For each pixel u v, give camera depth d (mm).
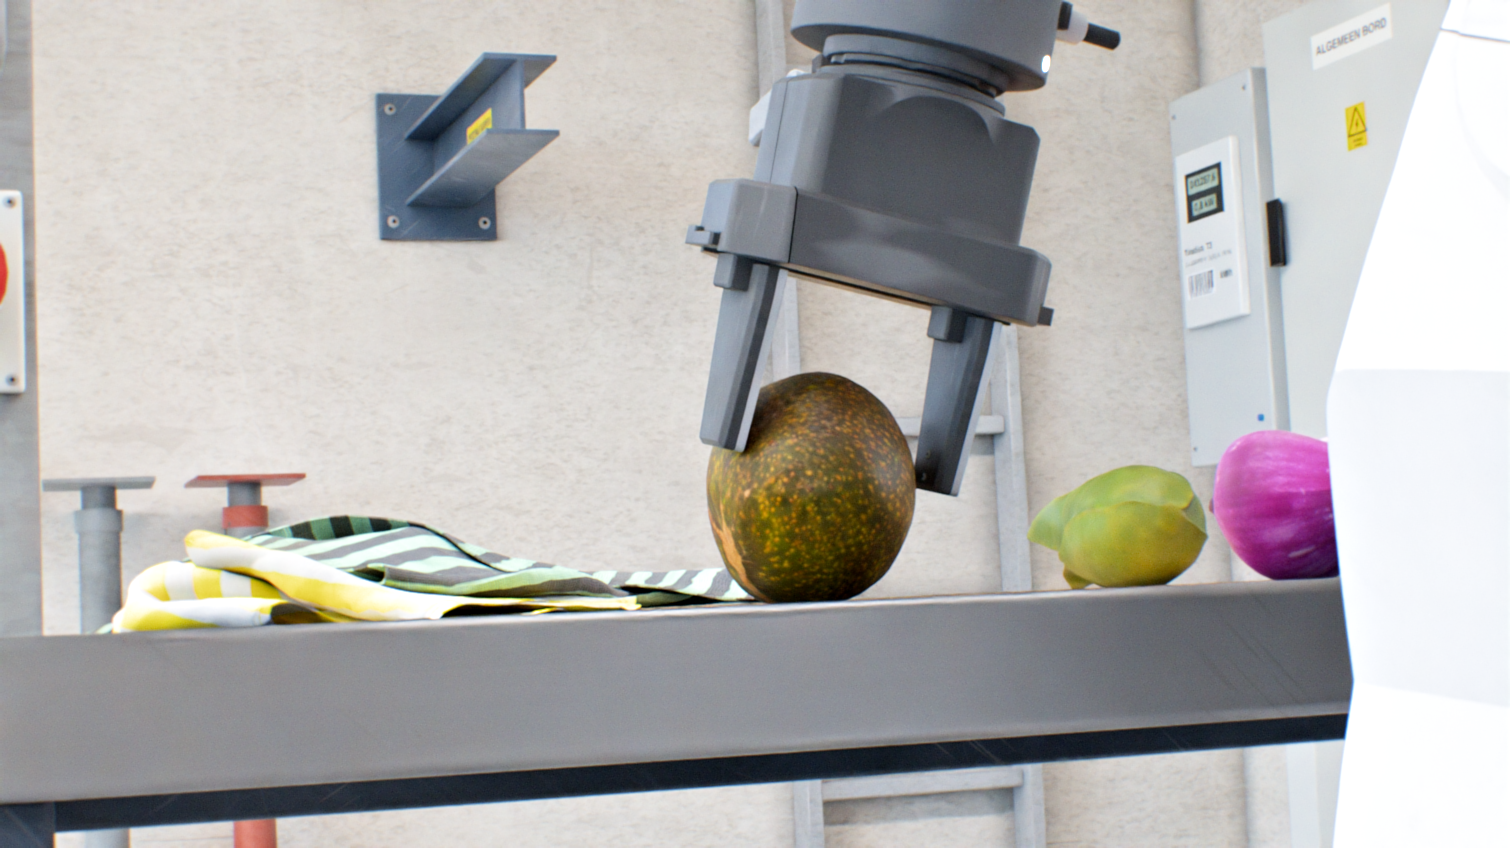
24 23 1151
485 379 3596
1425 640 453
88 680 578
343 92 3564
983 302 782
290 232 3514
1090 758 1290
